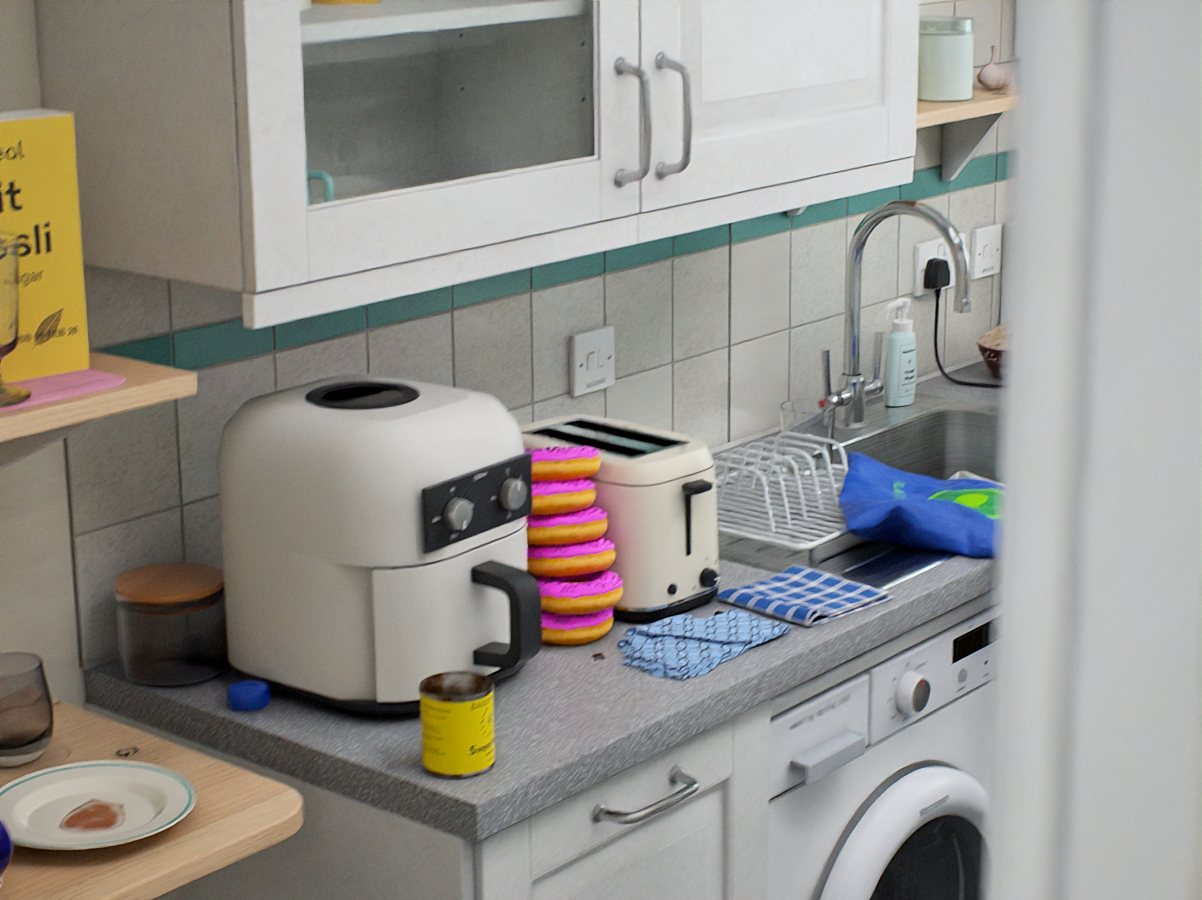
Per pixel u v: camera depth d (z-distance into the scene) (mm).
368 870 2307
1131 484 520
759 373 3475
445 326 2920
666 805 2371
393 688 2371
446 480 2346
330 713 2414
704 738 2486
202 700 2454
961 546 2906
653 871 2453
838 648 2644
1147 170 502
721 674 2516
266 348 2688
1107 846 544
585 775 2309
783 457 3004
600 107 2598
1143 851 538
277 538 2397
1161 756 530
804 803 2693
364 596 2362
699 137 2754
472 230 2465
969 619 2934
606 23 2582
